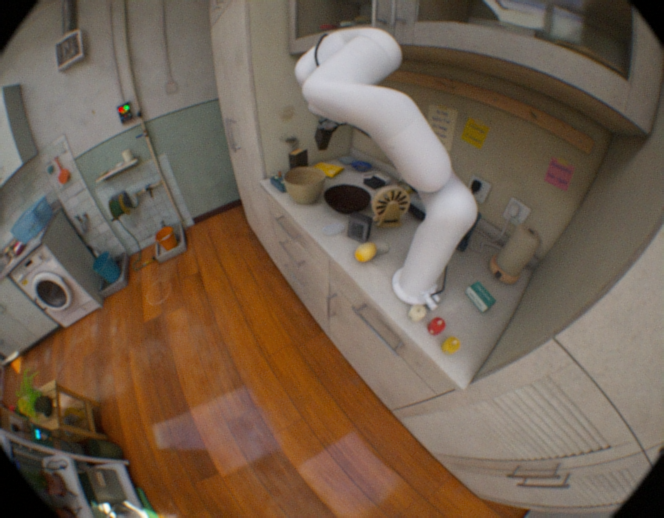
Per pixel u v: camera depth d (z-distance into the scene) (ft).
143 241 5.896
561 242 1.424
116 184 4.347
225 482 2.107
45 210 2.582
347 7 1.975
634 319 0.276
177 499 1.562
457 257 2.145
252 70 2.131
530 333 0.942
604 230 0.609
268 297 4.991
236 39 1.966
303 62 1.025
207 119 5.186
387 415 3.201
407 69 2.234
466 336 1.517
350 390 3.564
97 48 1.746
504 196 2.052
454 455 1.863
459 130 2.158
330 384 3.644
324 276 2.782
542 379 0.730
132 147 4.162
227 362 3.810
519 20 0.840
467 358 1.385
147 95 3.620
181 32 3.035
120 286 4.699
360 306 2.266
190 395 3.196
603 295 0.419
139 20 2.036
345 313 2.731
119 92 2.994
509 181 1.925
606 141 0.807
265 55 2.057
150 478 1.686
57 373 2.306
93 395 2.457
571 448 0.474
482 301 1.632
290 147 3.195
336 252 2.171
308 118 3.044
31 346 2.234
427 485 2.149
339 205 2.744
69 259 3.209
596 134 0.874
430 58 1.591
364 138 3.542
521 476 0.740
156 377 3.294
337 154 3.831
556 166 1.388
